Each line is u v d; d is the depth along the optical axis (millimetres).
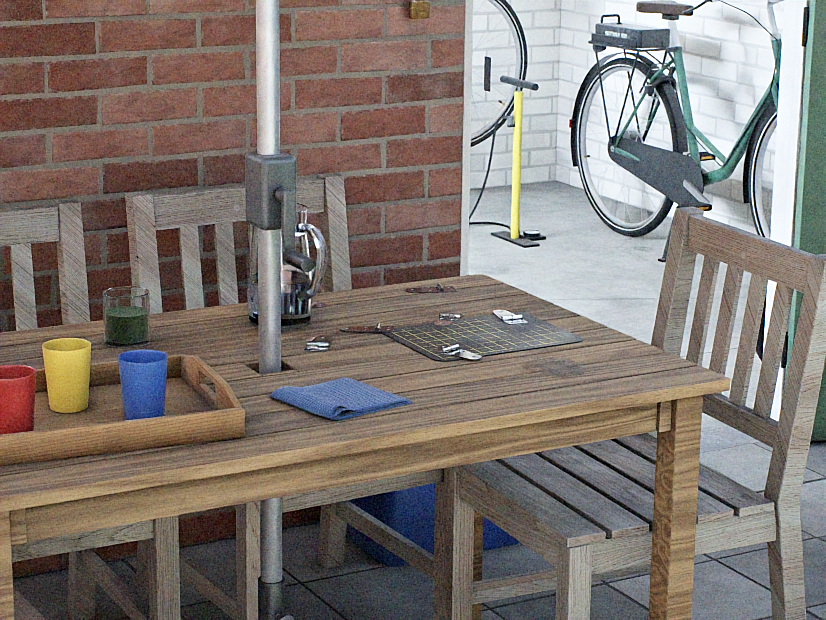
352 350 3354
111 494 2778
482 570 4326
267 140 3140
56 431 2783
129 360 2946
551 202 8180
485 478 3621
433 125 4500
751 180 6854
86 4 4030
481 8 8242
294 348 3361
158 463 2785
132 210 3895
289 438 2899
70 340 3008
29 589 4194
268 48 3102
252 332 3456
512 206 7439
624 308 6530
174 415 2855
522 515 3479
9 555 2701
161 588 3549
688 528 3293
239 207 4020
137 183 4177
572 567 3354
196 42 4170
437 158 4525
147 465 2777
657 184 7280
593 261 7171
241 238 4328
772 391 3587
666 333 3861
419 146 4493
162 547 3530
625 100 7378
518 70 7883
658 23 7832
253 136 4283
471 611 3815
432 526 4356
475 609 3984
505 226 7702
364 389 3112
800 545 3569
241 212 4025
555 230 7664
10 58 3982
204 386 3048
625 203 8248
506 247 7371
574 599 3372
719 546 3500
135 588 4206
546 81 8486
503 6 7772
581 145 7781
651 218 7421
